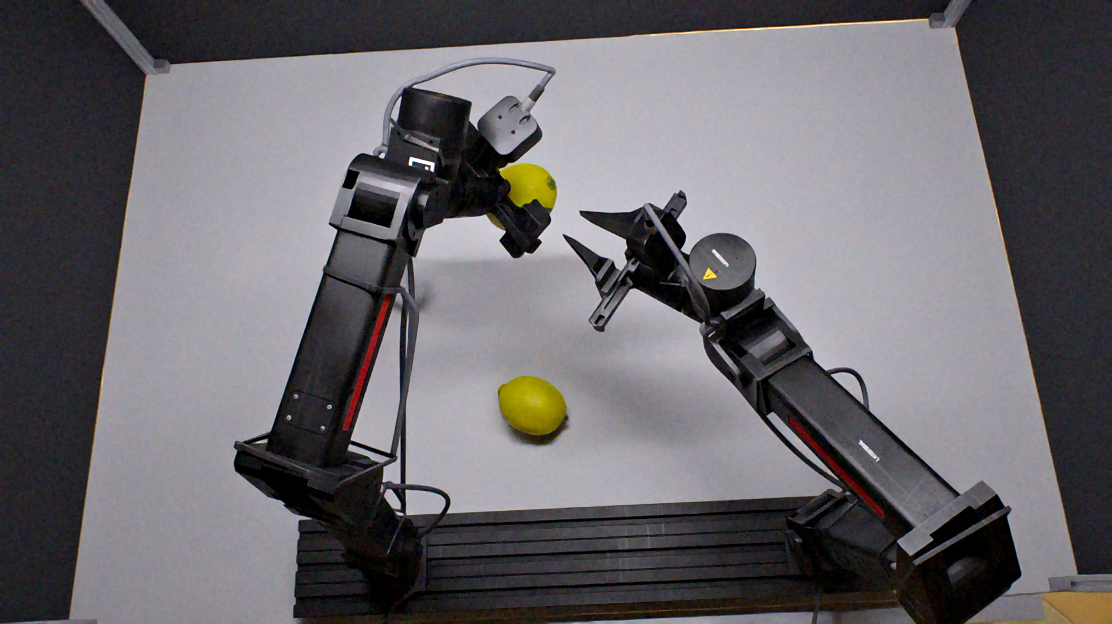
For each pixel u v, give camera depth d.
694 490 1.108
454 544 1.059
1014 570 0.661
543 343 1.182
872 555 0.759
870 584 1.024
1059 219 1.058
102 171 1.216
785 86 1.302
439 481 1.125
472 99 1.315
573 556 1.055
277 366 1.186
